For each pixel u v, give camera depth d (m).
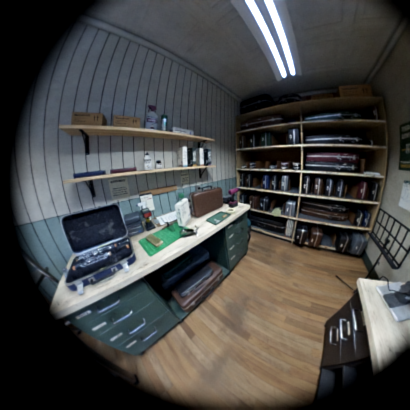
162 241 0.545
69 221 0.200
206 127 1.364
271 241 1.680
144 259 0.393
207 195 1.008
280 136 1.934
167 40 0.510
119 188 0.603
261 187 1.800
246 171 2.134
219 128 1.576
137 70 0.511
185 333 0.383
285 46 0.451
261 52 0.811
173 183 1.058
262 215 2.008
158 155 0.889
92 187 0.415
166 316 0.372
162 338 0.292
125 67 0.419
